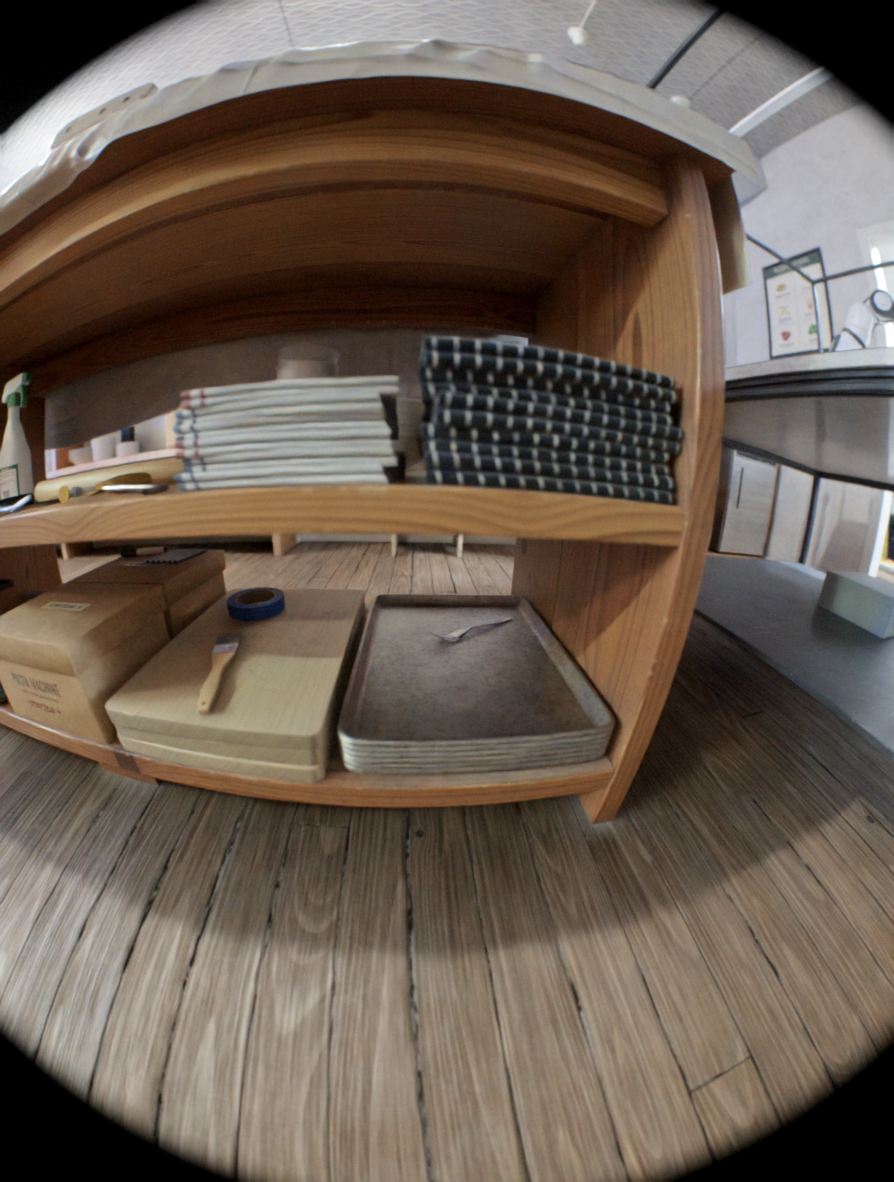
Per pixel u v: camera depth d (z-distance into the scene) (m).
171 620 0.539
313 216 0.354
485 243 0.457
